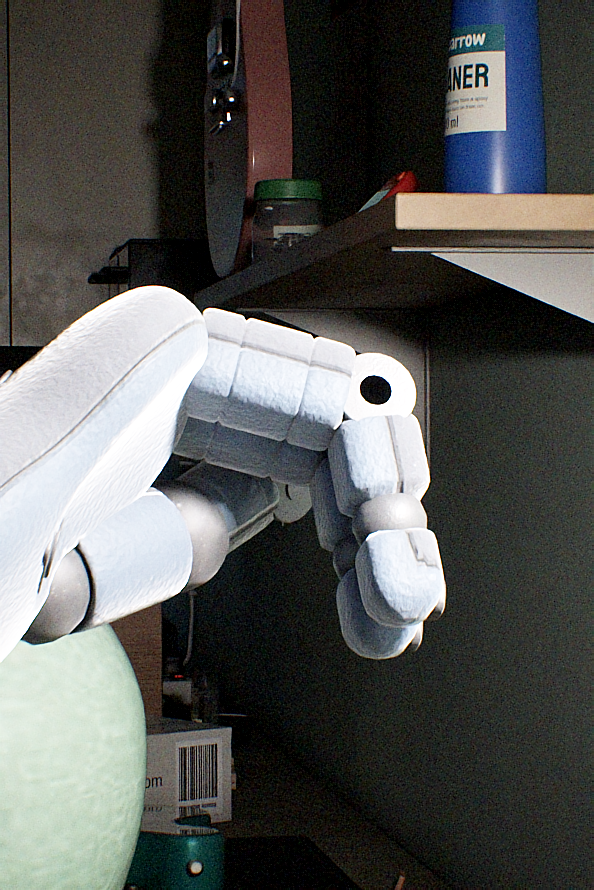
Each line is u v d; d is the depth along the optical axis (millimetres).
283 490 515
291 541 2837
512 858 1828
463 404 1975
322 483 494
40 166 3471
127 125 3491
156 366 448
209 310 481
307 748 2733
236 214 2297
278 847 2190
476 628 1935
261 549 3070
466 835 1974
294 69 2800
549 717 1721
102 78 3485
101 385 442
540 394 1739
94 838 756
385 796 2299
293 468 498
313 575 2688
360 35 2399
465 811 1977
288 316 2088
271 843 2212
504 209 1318
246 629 3205
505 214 1318
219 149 2420
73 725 748
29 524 429
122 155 3490
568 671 1672
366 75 2369
